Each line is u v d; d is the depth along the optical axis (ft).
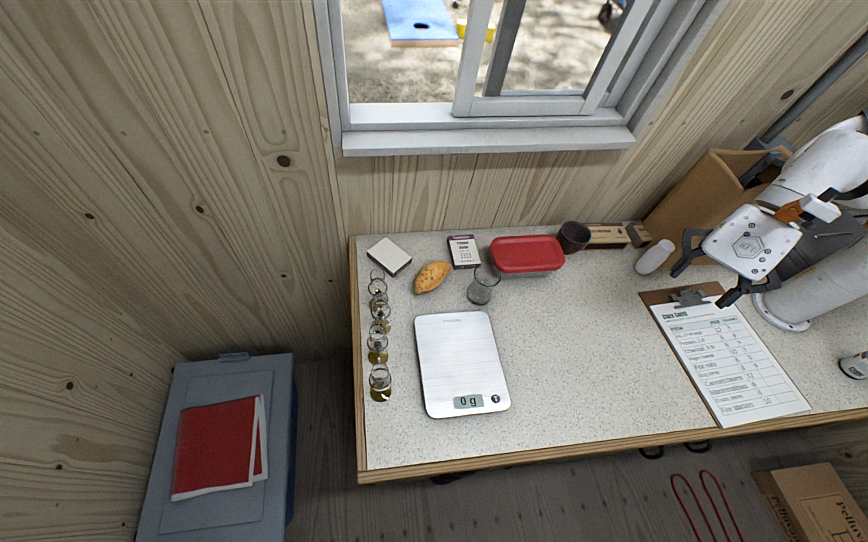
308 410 5.132
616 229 3.153
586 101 2.397
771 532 4.678
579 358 2.614
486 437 2.289
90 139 2.104
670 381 2.563
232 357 4.303
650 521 4.662
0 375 2.412
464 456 2.222
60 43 1.690
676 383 2.557
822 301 2.585
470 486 4.748
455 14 12.177
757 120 2.567
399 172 2.584
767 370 2.636
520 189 2.876
